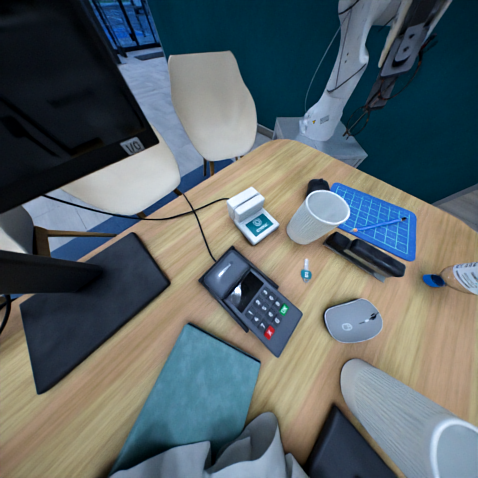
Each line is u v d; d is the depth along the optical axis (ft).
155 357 0.647
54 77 0.250
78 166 0.350
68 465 0.502
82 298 0.723
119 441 0.529
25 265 0.502
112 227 3.738
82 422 0.551
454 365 0.640
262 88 4.832
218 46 4.937
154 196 2.366
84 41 0.248
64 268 0.613
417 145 3.216
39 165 0.304
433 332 0.700
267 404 0.577
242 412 0.535
